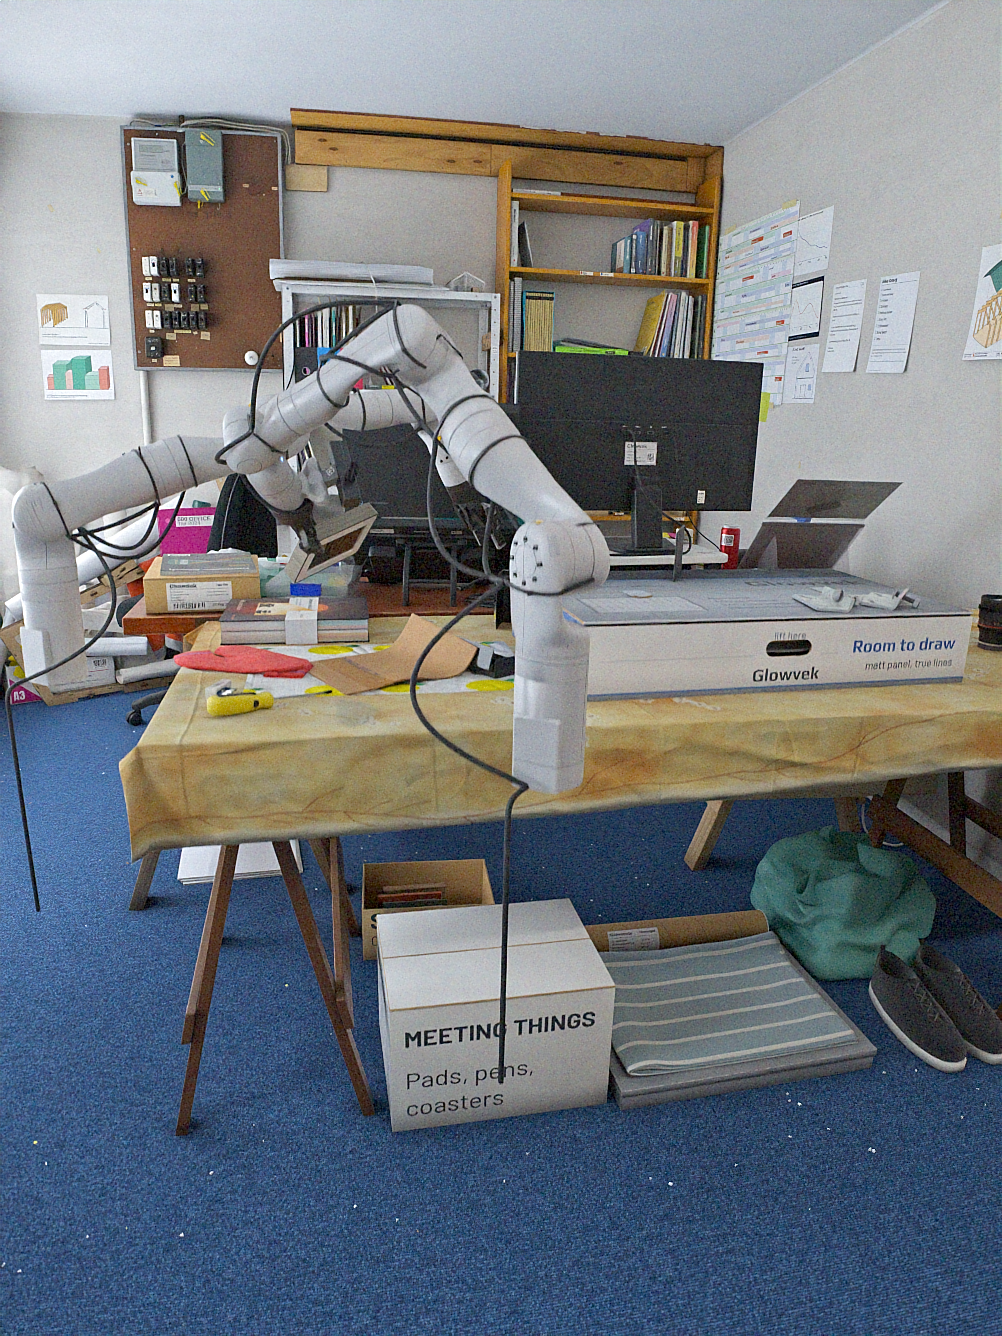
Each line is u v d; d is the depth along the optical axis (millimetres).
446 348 1259
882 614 1566
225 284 3798
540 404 2197
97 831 2606
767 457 3630
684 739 1391
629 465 2265
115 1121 1533
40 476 3832
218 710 1339
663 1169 1471
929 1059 1718
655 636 1474
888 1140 1535
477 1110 1561
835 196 3051
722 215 3943
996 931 2195
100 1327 1167
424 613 2072
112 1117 1542
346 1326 1189
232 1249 1299
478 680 1580
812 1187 1436
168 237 3704
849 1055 1688
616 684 1482
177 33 2797
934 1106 1614
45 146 3585
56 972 1941
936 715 1468
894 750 1472
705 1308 1227
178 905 2231
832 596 1609
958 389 2489
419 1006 1477
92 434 3935
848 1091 1653
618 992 1831
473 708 1433
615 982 1862
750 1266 1293
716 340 4057
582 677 1098
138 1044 1729
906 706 1496
